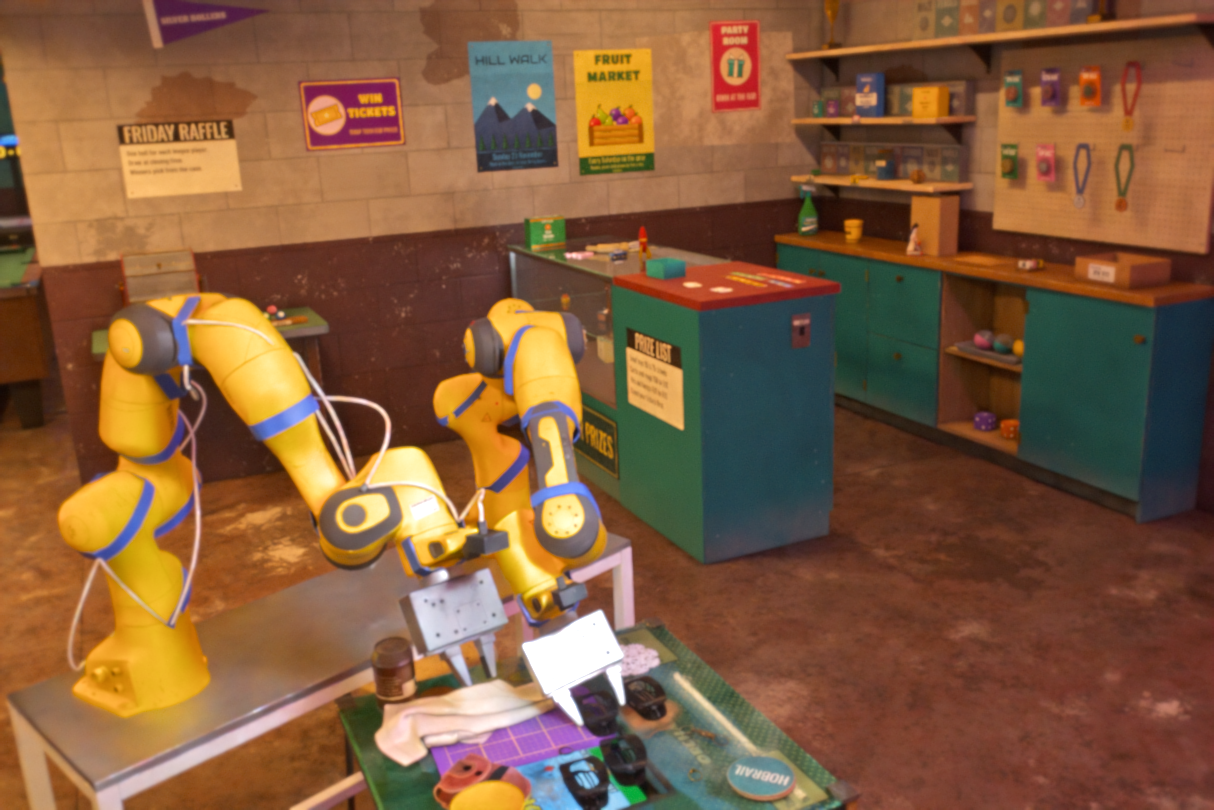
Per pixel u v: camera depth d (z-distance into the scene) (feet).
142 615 5.643
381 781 5.093
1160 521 13.235
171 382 5.318
